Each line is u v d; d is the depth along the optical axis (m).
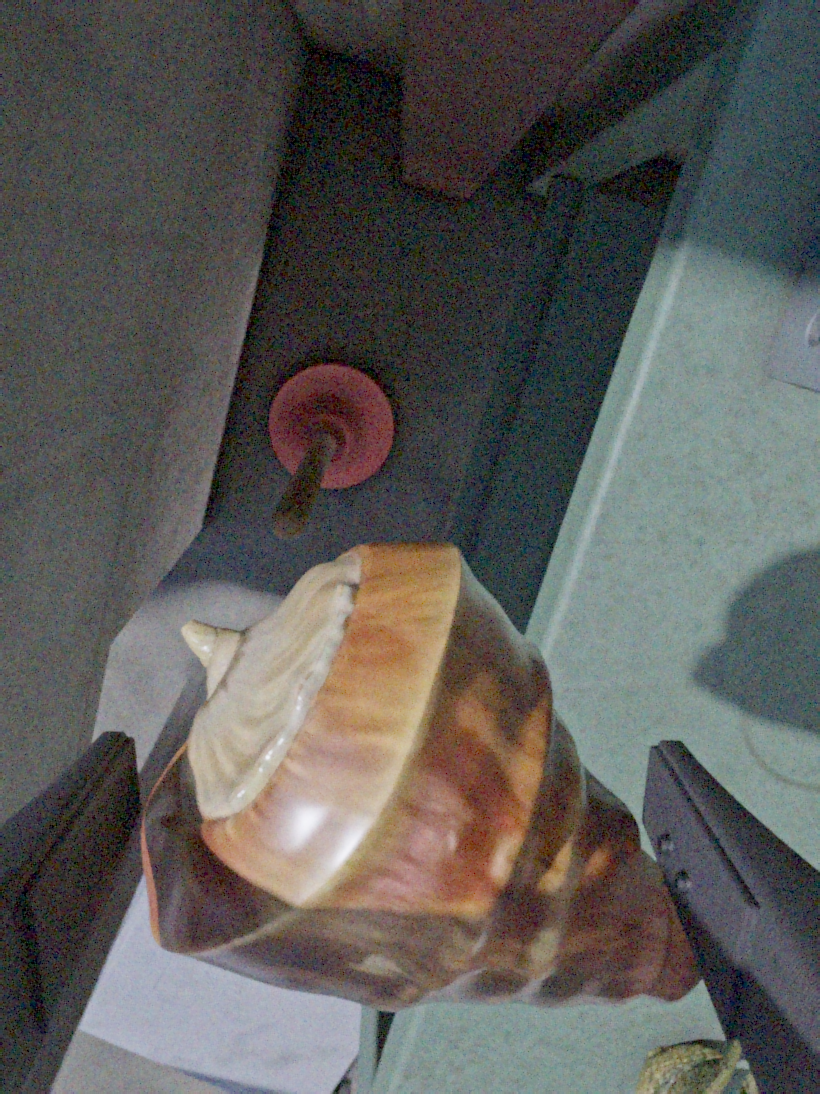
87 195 0.317
